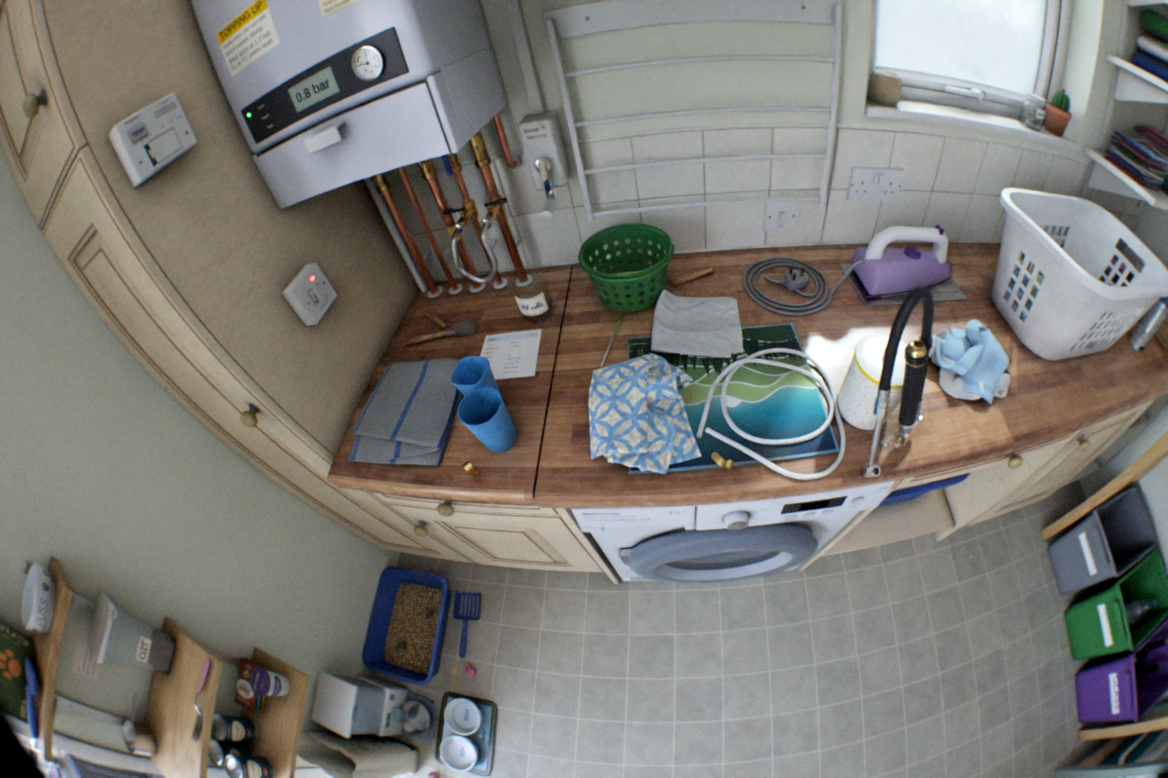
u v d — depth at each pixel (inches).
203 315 16.65
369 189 32.01
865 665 33.80
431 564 53.43
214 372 18.97
